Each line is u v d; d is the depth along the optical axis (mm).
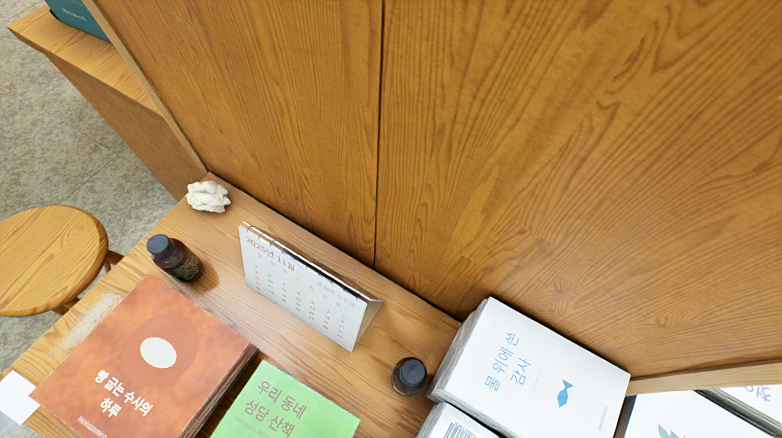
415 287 657
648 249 300
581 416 451
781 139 194
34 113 1605
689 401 599
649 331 388
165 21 412
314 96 376
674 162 232
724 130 204
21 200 1442
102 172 1513
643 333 397
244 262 612
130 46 505
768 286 268
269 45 350
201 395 541
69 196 1461
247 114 482
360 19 273
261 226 711
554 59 221
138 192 1487
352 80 328
